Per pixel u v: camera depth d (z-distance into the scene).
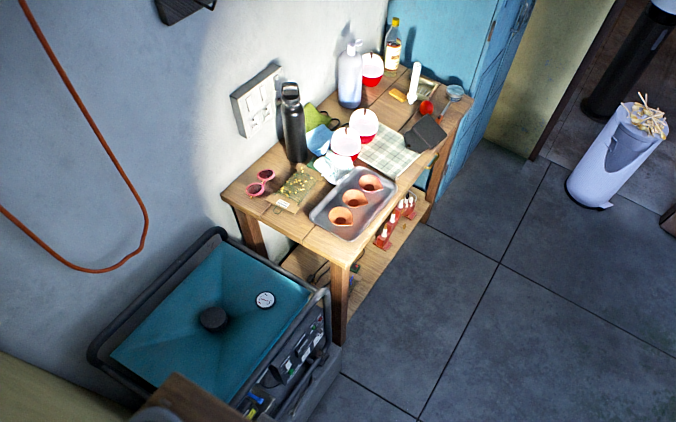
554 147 2.776
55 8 0.629
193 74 0.936
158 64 0.845
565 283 2.244
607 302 2.219
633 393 1.982
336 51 1.416
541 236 2.381
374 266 1.914
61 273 0.894
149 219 1.046
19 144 0.689
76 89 0.726
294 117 1.169
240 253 1.188
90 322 1.044
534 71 2.225
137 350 1.021
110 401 1.226
